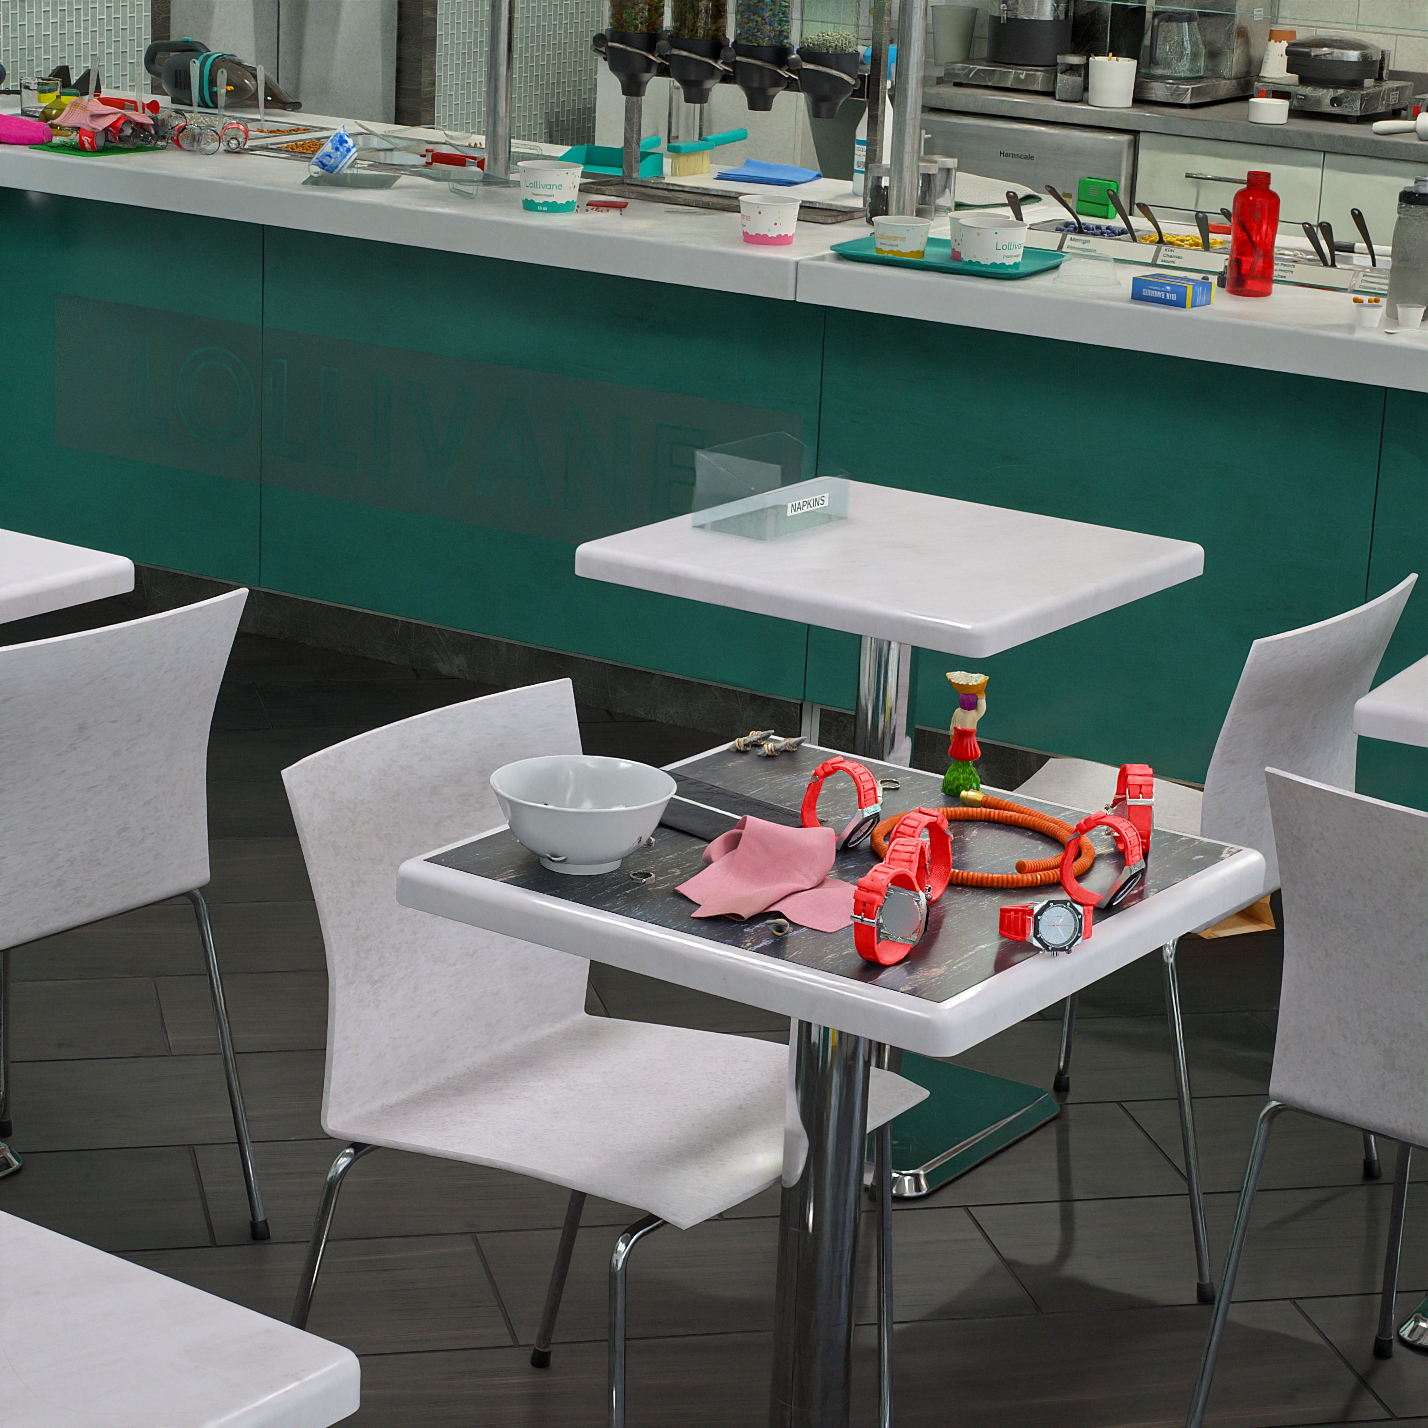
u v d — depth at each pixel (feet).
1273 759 13.605
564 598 21.115
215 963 13.655
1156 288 18.450
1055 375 19.097
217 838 18.553
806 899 10.109
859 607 13.642
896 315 19.121
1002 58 27.723
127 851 13.085
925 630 13.488
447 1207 14.204
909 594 13.792
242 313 21.946
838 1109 10.738
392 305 21.328
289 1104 15.150
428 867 10.365
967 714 11.206
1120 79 26.763
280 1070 15.513
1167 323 18.293
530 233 20.255
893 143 20.149
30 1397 7.090
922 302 19.018
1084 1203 14.526
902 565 14.249
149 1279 7.633
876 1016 9.508
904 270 19.156
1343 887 11.454
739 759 11.544
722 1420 12.559
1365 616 13.669
